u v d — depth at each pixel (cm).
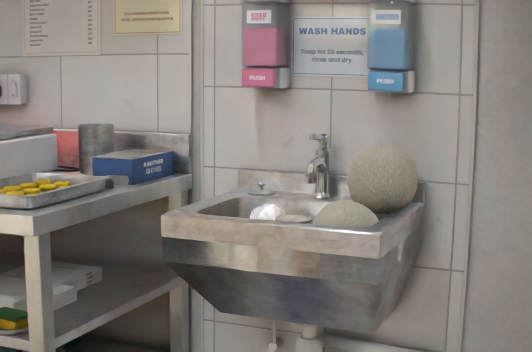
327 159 192.8
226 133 208.5
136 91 216.6
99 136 206.9
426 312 196.3
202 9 204.4
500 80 179.6
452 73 183.1
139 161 196.5
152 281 212.1
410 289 196.8
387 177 172.5
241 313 190.4
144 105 216.4
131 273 219.7
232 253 169.4
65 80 224.9
